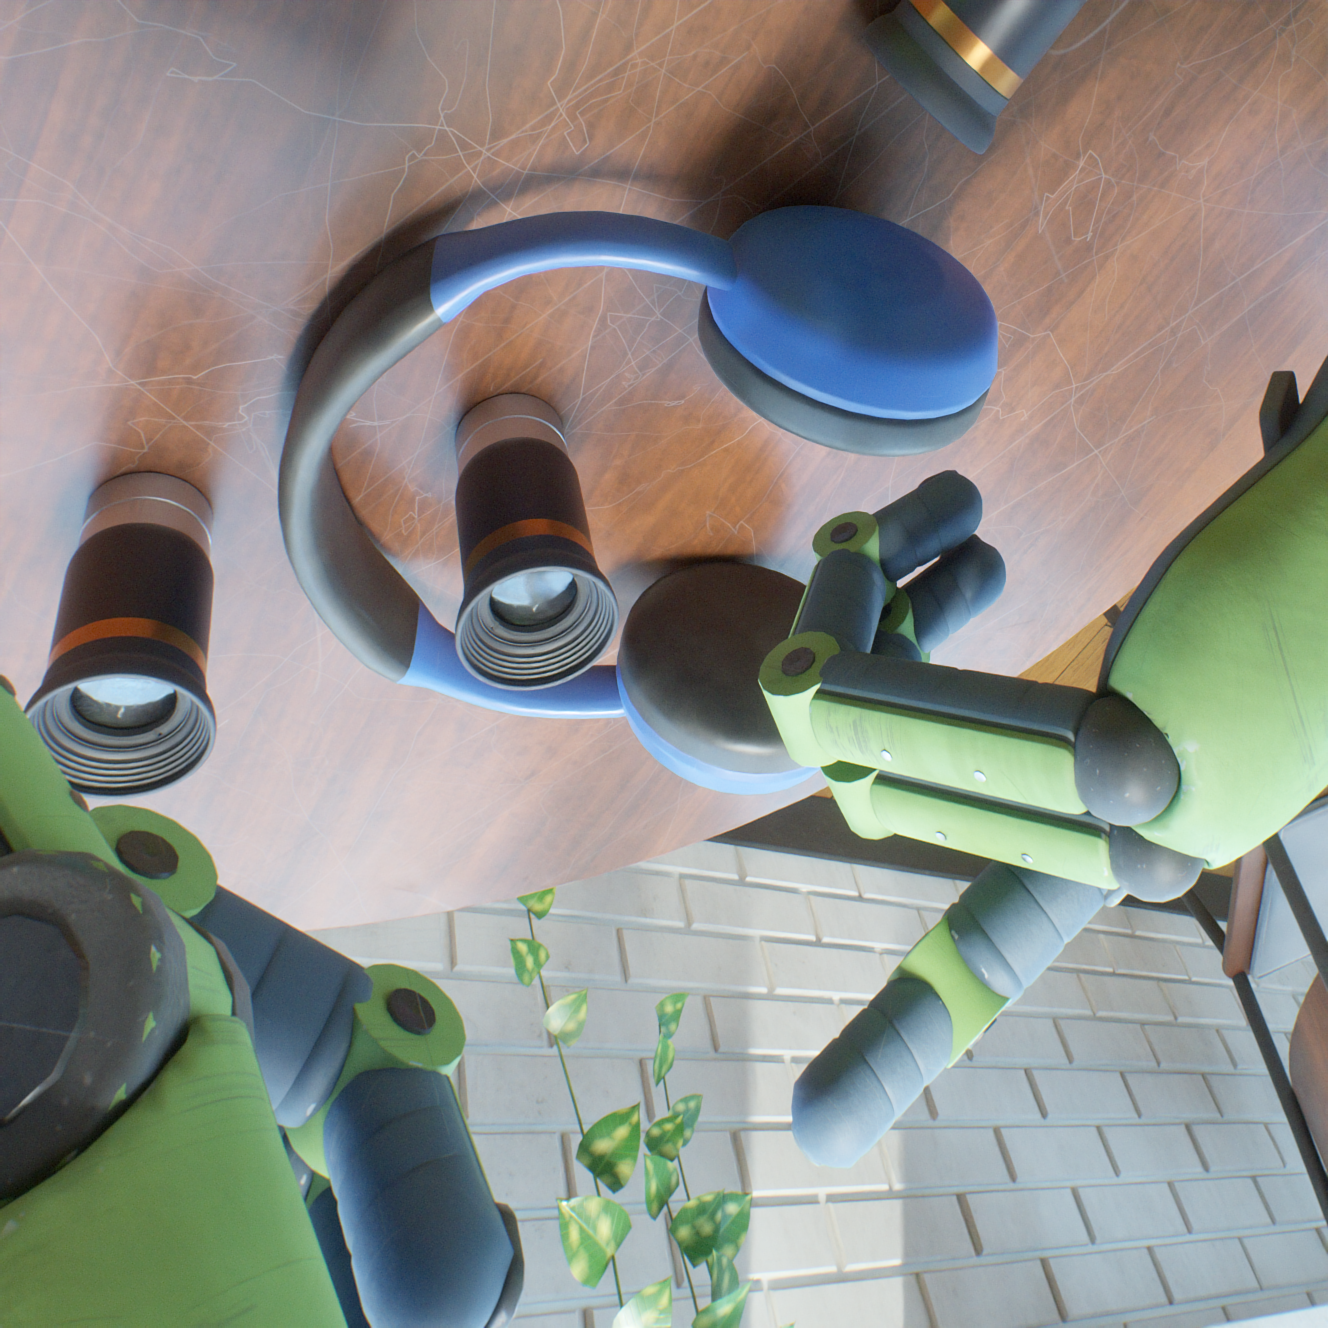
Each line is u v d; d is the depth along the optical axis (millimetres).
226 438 329
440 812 448
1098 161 367
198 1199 77
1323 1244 1916
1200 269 407
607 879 1528
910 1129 1551
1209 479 476
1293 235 412
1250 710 182
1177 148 374
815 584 242
